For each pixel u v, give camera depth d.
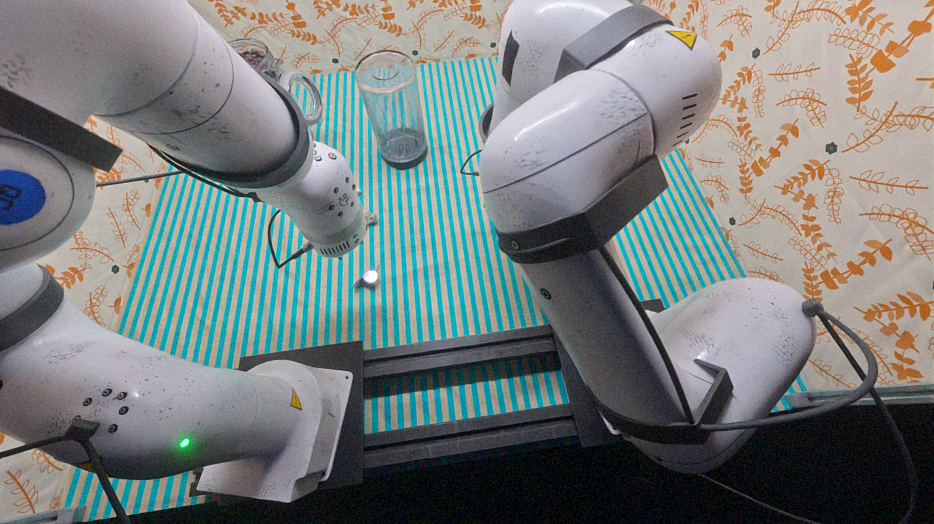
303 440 0.395
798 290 0.516
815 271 0.488
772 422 0.182
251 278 0.614
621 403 0.216
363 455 0.454
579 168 0.175
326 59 0.821
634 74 0.193
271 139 0.243
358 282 0.588
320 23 0.748
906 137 0.377
